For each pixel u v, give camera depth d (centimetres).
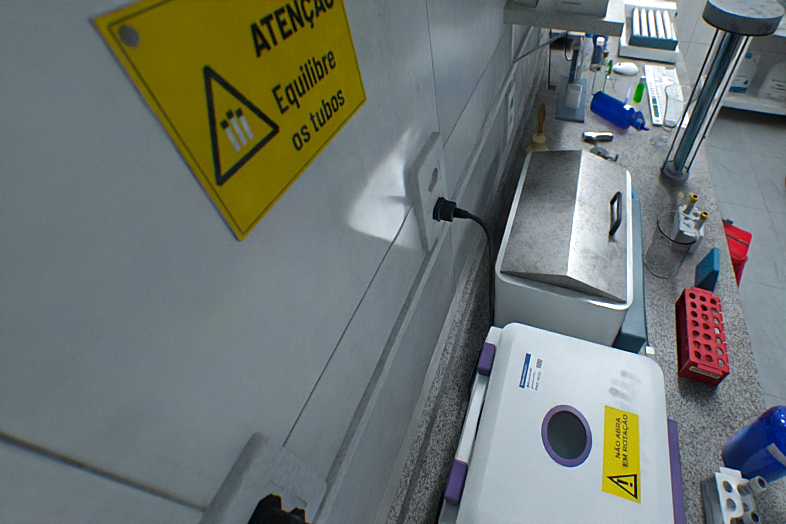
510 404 47.2
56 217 12.8
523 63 109.7
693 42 306.2
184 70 15.9
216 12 16.9
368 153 32.3
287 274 24.7
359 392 38.3
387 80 33.4
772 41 291.3
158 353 17.1
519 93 111.7
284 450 25.9
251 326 22.3
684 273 89.0
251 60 19.1
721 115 309.7
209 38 16.7
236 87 18.5
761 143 284.2
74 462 14.6
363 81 29.7
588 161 79.4
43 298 12.8
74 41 12.5
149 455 17.4
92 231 13.9
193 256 18.0
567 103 129.3
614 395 48.0
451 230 62.6
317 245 27.4
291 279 25.2
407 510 58.4
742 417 68.0
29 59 11.6
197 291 18.5
